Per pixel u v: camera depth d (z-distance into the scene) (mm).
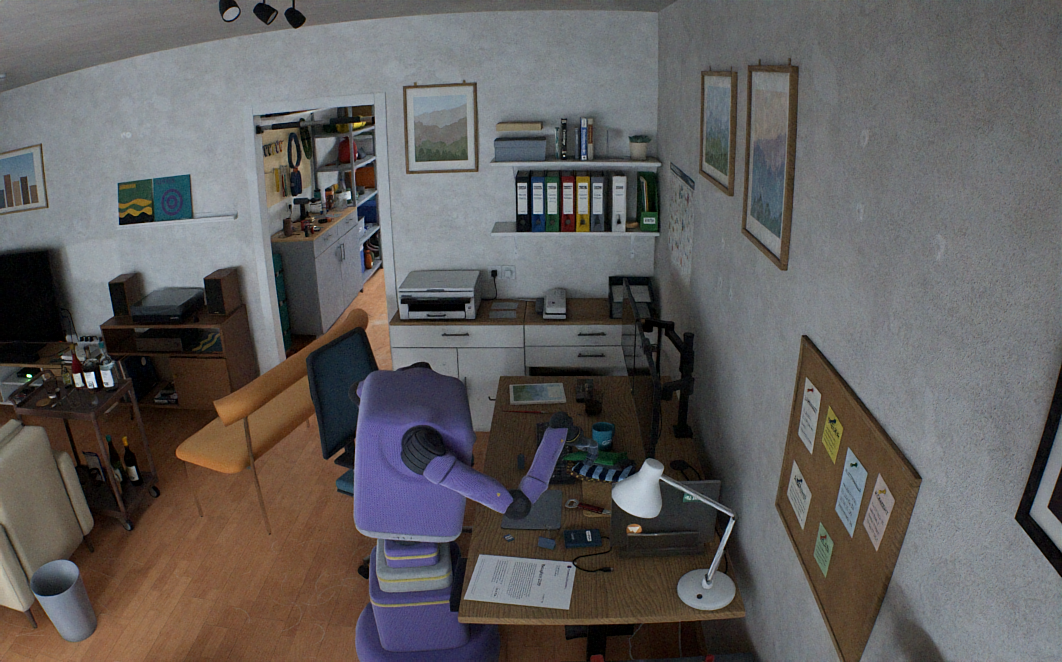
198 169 4092
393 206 4194
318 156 6658
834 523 1328
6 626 2283
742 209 2151
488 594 1891
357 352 3116
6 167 4020
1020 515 678
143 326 3990
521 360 4062
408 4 3146
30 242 4254
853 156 1258
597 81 3913
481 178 4130
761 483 1930
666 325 2854
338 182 7365
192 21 2641
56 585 2412
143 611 2596
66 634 2287
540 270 4334
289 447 4072
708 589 1863
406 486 2045
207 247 4285
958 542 853
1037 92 647
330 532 3299
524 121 4005
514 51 3853
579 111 3980
